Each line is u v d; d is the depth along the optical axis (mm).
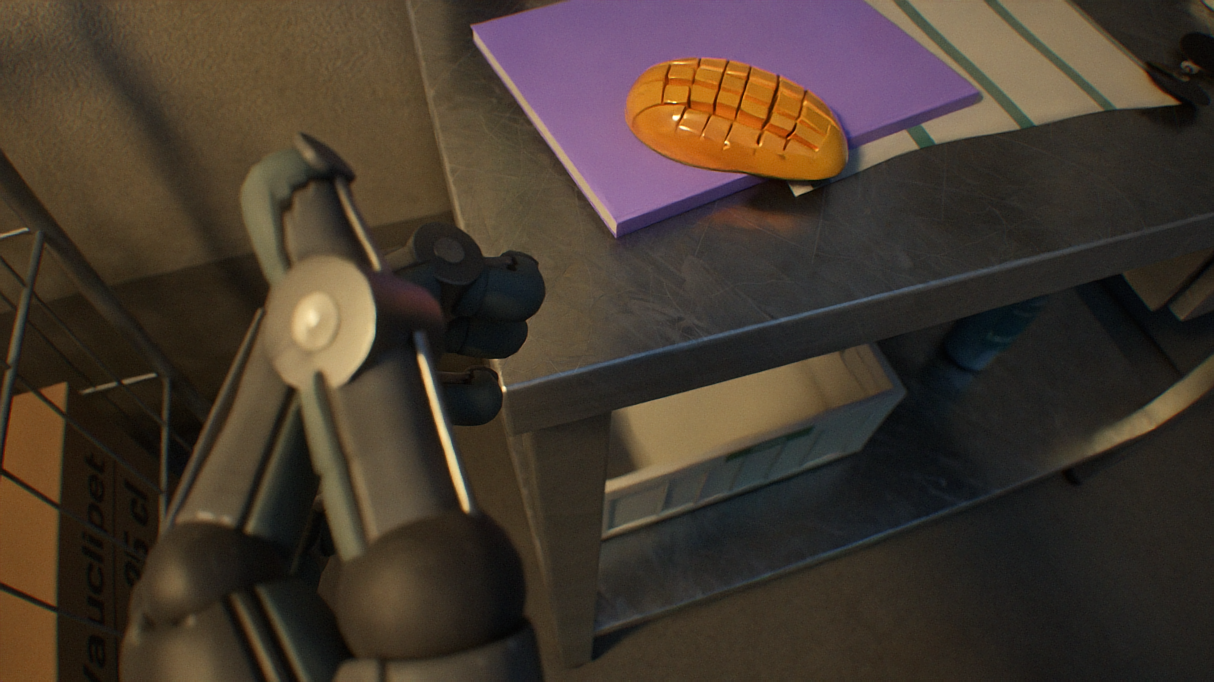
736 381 975
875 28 388
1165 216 328
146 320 903
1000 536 1114
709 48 366
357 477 91
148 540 758
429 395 100
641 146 319
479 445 1169
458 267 147
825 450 875
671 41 369
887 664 994
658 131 307
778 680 978
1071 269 328
